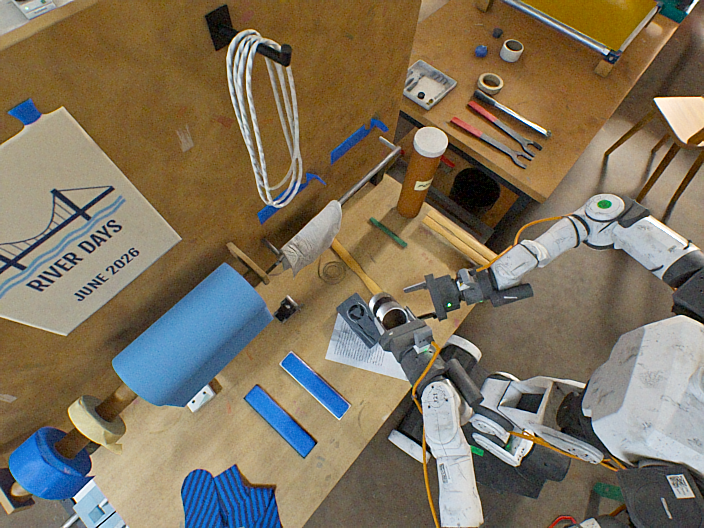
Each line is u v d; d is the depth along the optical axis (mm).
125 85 391
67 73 341
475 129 1421
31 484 538
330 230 924
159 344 623
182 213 591
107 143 417
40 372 565
